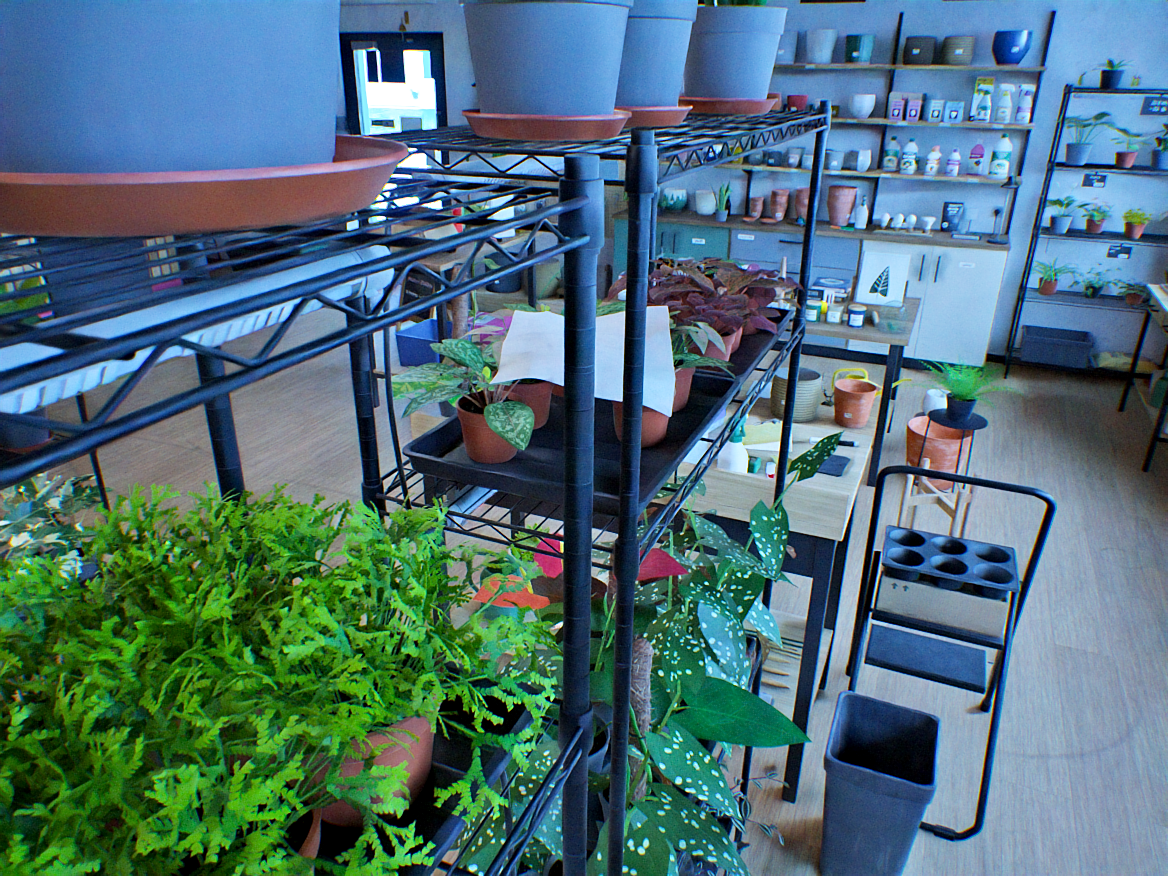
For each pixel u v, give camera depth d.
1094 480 4.201
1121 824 2.270
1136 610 3.182
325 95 0.384
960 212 5.562
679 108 1.000
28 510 2.677
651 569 1.293
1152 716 2.655
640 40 0.954
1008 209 5.527
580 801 0.643
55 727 0.385
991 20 5.189
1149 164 5.138
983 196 5.557
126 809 0.366
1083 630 3.063
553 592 1.779
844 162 5.819
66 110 0.321
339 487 4.027
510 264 0.390
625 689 0.895
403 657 0.477
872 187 5.806
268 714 0.366
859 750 2.176
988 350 5.893
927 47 5.164
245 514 0.685
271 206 0.342
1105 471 4.298
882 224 5.573
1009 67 4.967
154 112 0.327
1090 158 5.247
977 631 2.263
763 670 2.438
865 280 4.115
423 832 0.516
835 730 2.041
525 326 1.093
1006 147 5.169
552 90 0.774
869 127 5.677
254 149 0.354
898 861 1.985
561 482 0.954
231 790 0.344
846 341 5.828
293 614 0.441
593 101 0.795
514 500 2.328
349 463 4.272
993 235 5.527
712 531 1.803
